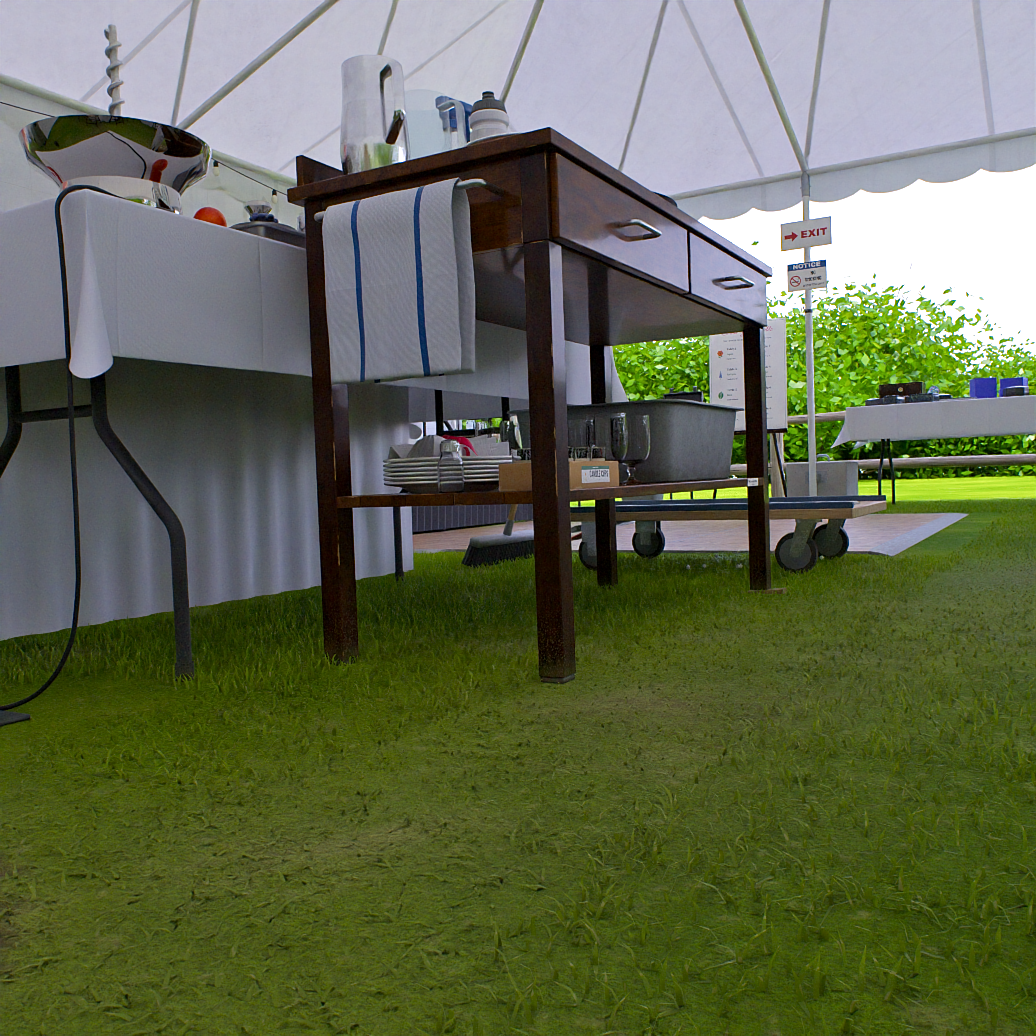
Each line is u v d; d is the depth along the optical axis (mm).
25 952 686
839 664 1581
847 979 610
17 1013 606
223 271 1631
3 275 1509
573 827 891
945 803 910
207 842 881
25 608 2127
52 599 2167
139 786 1064
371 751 1169
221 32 5212
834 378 17184
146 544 2403
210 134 6031
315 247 1700
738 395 7768
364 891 768
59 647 2056
